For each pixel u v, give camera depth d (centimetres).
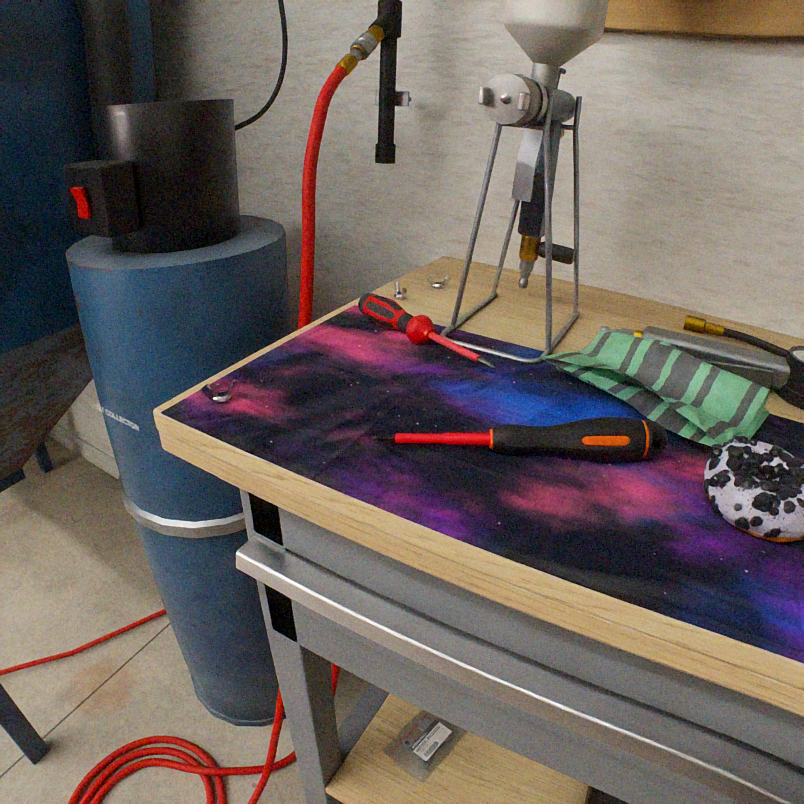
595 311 62.2
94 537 145.6
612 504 32.4
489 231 75.0
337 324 55.0
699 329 57.8
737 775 30.7
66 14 62.9
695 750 32.2
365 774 78.0
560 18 38.1
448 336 53.4
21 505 154.0
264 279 64.5
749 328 61.1
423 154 74.6
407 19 66.5
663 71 55.4
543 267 73.5
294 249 93.2
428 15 65.0
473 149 70.8
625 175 62.8
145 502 72.8
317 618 50.9
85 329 62.1
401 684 49.1
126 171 53.7
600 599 26.6
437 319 57.5
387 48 61.7
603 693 36.4
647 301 66.8
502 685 37.5
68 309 77.4
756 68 50.7
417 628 41.6
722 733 32.8
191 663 95.4
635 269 67.3
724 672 24.8
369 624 42.1
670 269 65.0
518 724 43.2
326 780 75.6
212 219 61.7
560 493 33.3
